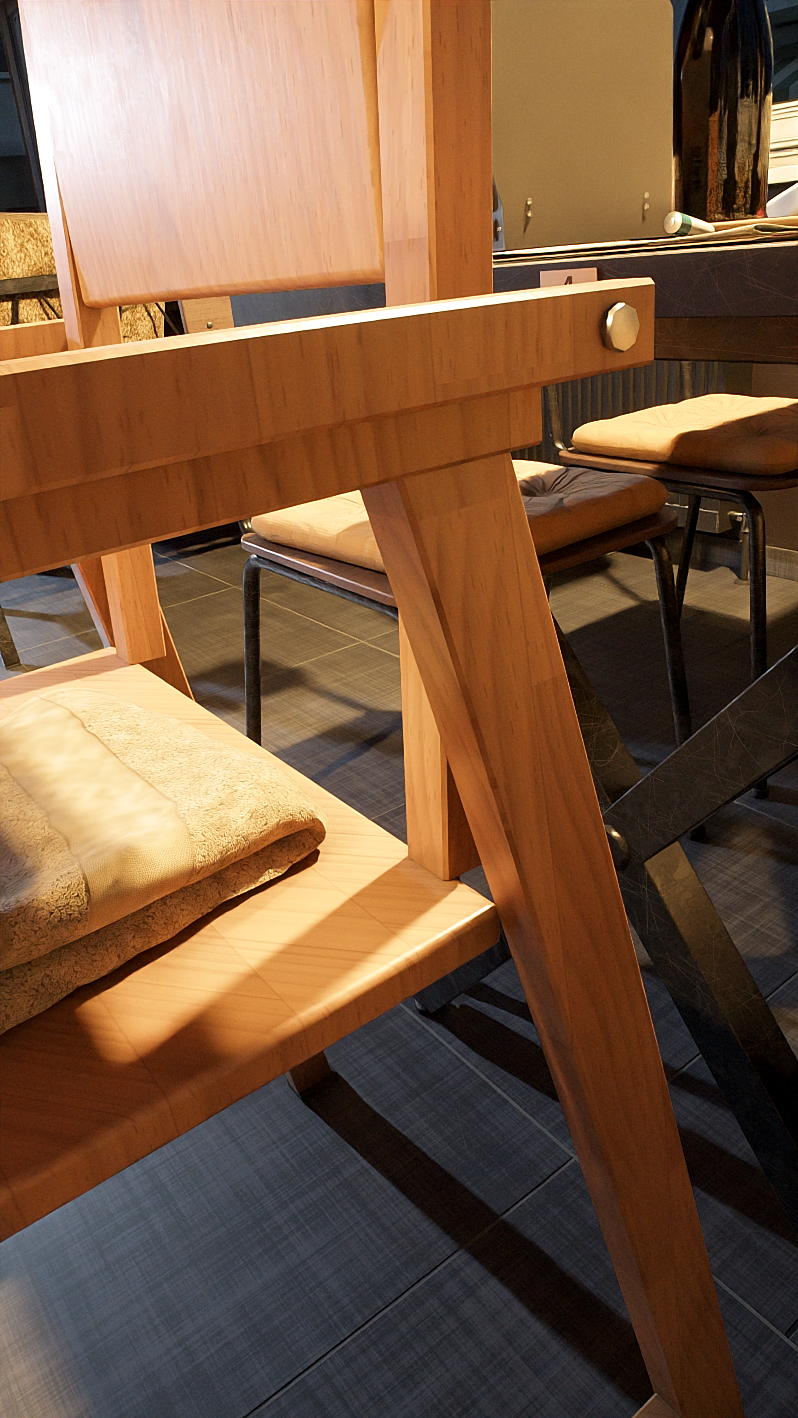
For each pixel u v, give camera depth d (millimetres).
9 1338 725
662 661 1797
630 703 1648
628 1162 367
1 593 2651
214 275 359
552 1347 685
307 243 303
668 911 638
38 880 309
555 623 685
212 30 306
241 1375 687
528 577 273
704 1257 422
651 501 1057
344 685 1835
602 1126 351
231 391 178
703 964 634
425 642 271
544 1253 754
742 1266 726
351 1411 657
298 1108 914
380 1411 655
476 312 207
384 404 200
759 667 1274
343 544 997
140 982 303
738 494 1225
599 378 2240
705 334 467
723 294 417
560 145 656
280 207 309
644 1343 436
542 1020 339
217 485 207
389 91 250
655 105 689
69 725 402
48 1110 257
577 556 979
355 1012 294
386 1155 855
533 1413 645
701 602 2064
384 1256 765
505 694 277
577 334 227
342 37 257
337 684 1842
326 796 400
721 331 459
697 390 2029
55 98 424
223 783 347
